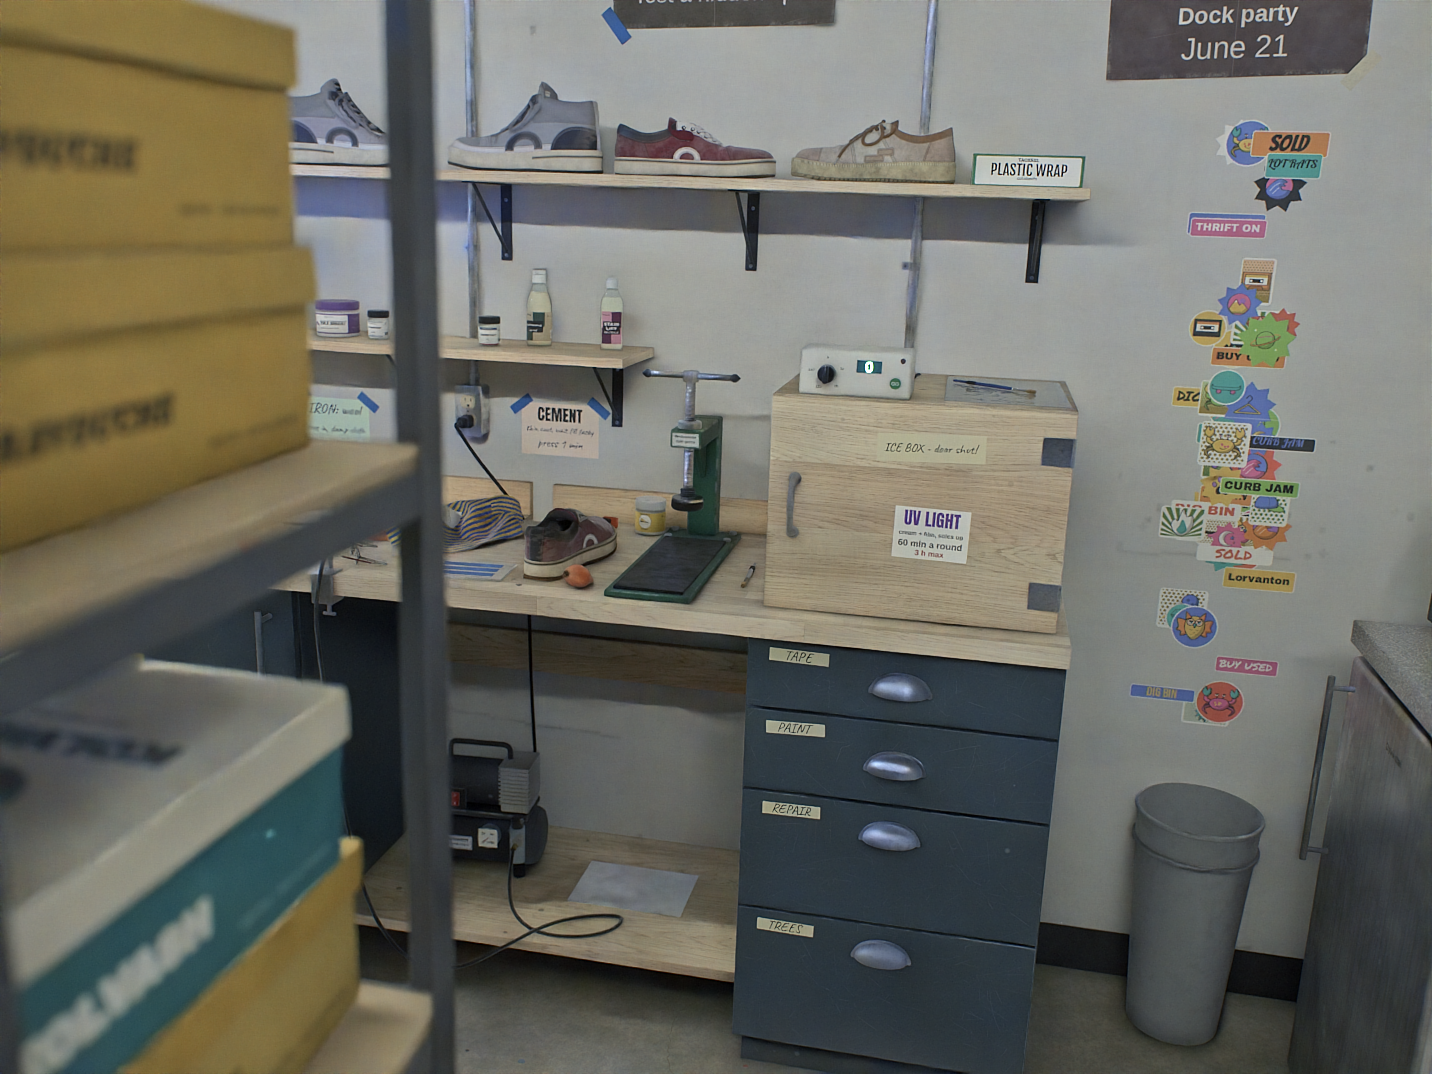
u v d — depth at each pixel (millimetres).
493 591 2159
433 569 872
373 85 2568
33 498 593
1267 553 2414
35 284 577
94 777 732
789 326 2505
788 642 2094
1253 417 2362
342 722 876
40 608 511
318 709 844
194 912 735
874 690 2069
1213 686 2495
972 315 2426
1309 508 2380
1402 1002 1800
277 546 678
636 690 2762
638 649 2706
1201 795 2530
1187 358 2363
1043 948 2700
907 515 2032
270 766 792
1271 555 2413
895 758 2091
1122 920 2651
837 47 2364
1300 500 2380
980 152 2354
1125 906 2642
